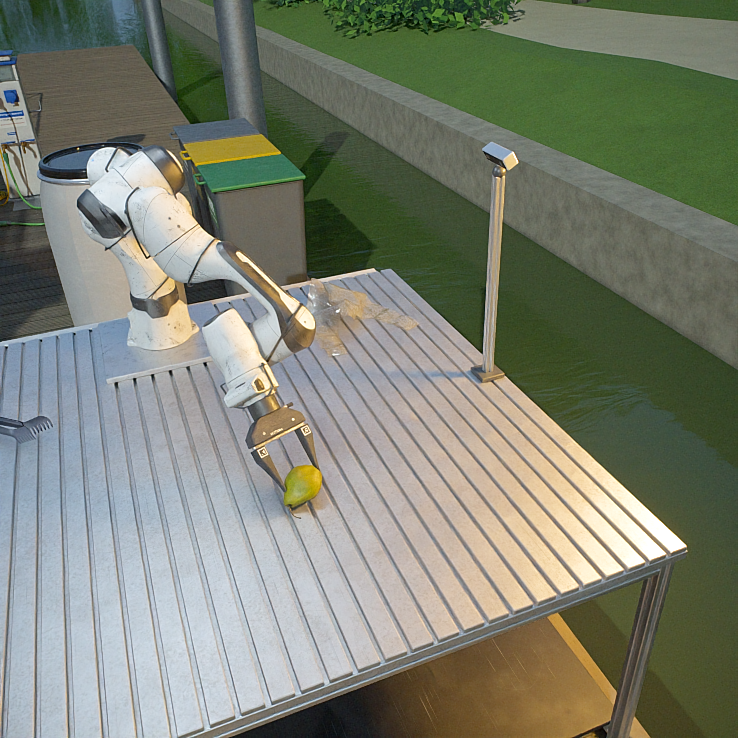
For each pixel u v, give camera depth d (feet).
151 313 5.870
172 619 3.687
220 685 3.351
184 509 4.450
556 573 3.845
